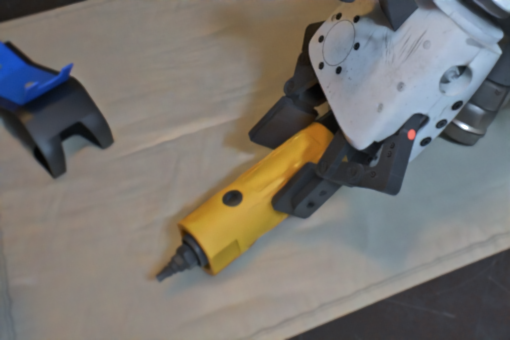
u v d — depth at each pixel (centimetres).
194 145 63.8
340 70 52.4
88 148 64.2
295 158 56.1
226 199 53.9
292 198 53.6
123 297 53.9
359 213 58.0
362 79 50.7
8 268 56.2
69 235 58.0
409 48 48.9
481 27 48.9
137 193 60.5
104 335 52.0
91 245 57.2
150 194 60.3
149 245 56.9
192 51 72.5
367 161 52.7
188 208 59.1
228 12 76.6
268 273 54.6
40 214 59.6
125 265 55.8
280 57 71.3
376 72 50.0
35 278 55.5
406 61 48.7
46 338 52.1
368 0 52.9
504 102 61.0
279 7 76.8
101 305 53.6
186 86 69.1
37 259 56.6
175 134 64.8
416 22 49.1
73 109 62.4
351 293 53.2
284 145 57.2
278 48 72.2
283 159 56.0
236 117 65.9
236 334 51.4
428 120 50.0
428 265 54.5
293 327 51.6
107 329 52.3
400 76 48.7
